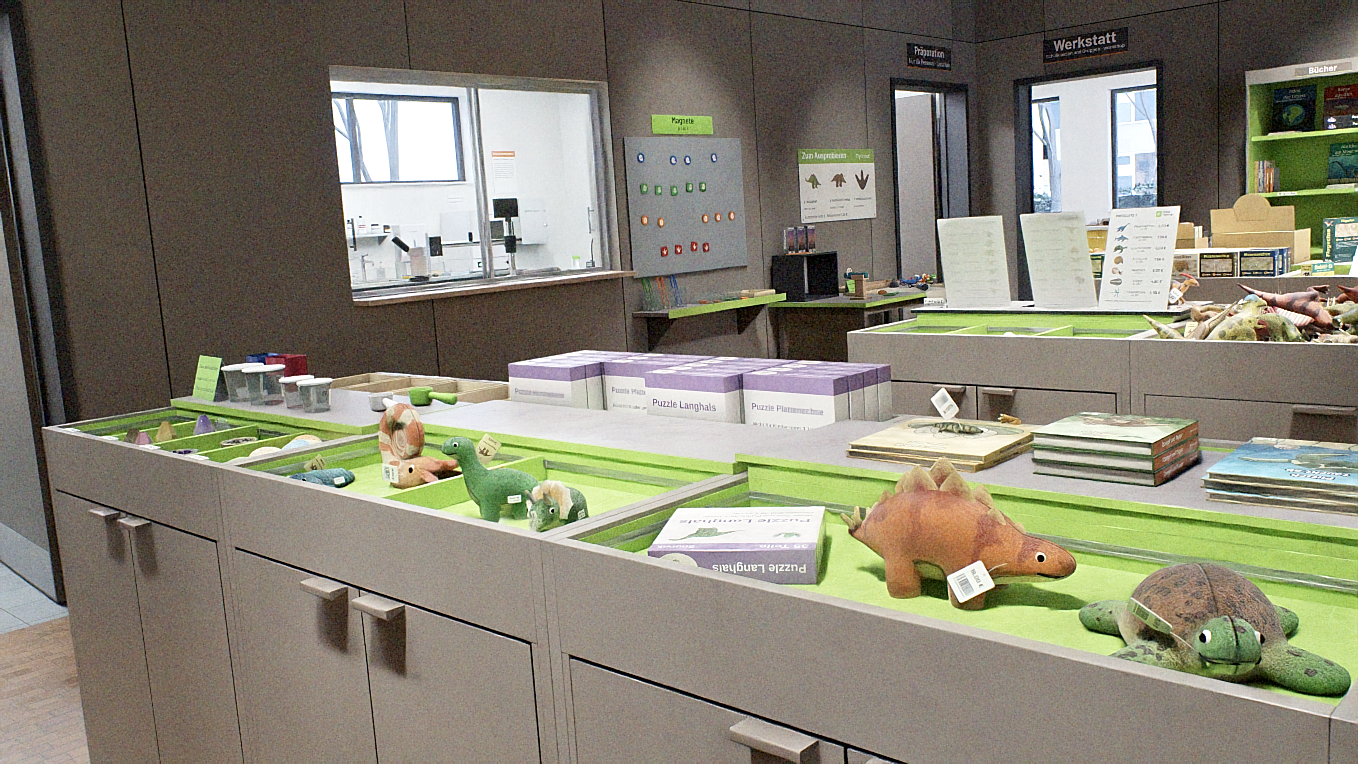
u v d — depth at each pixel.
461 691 1.538
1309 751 0.804
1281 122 7.152
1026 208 8.538
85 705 2.631
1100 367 2.908
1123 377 2.871
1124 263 3.251
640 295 6.000
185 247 4.202
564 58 5.532
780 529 1.374
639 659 1.280
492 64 5.211
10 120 3.853
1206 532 1.200
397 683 1.651
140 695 2.375
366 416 2.296
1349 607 1.116
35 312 3.960
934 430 1.594
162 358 4.158
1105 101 13.654
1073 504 1.297
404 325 4.923
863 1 7.421
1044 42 8.184
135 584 2.303
